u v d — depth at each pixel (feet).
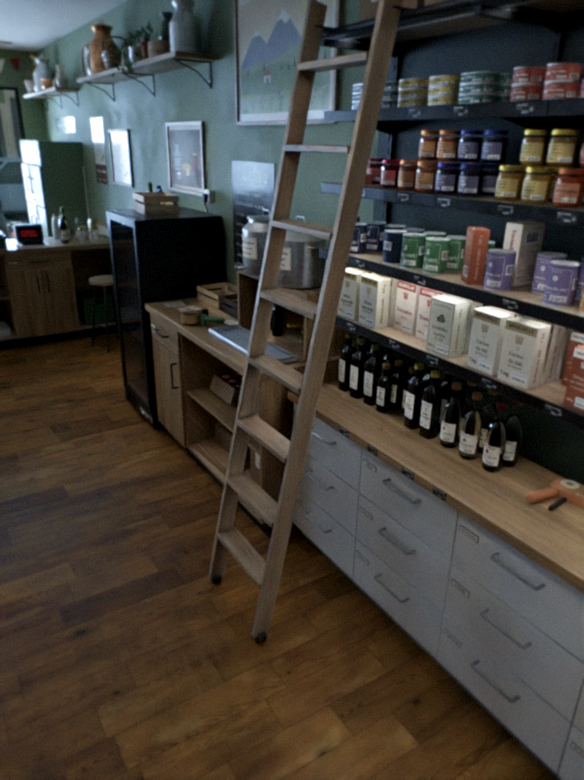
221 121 11.756
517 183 5.539
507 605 5.951
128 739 6.439
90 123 19.236
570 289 5.298
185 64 12.099
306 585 8.723
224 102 11.507
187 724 6.616
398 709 6.838
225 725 6.613
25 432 13.083
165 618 8.075
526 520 5.838
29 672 7.222
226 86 11.323
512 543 5.644
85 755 6.264
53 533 9.765
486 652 6.332
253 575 7.597
